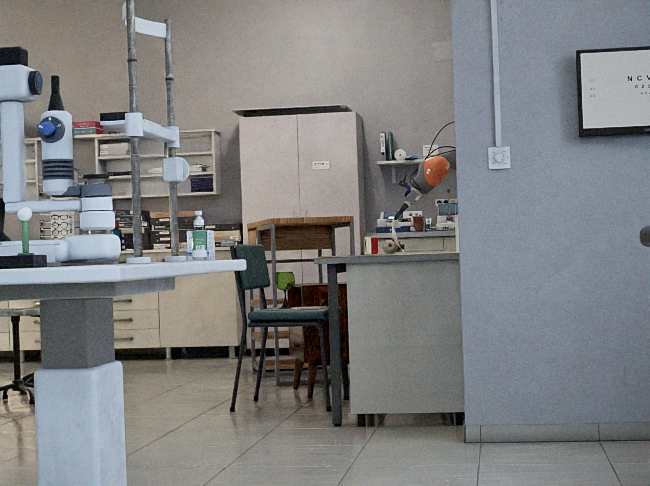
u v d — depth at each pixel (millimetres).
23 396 6786
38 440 2291
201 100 9445
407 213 9032
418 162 9021
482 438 4632
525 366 4617
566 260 4594
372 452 4501
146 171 9383
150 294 8885
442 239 8494
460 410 5090
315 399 6201
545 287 4606
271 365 7506
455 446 4569
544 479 3858
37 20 9645
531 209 4613
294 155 8918
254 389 6761
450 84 9159
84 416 2277
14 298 2182
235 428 5252
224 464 4347
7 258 1947
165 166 2396
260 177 8955
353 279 5158
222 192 9420
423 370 5114
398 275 5129
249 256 5926
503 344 4629
